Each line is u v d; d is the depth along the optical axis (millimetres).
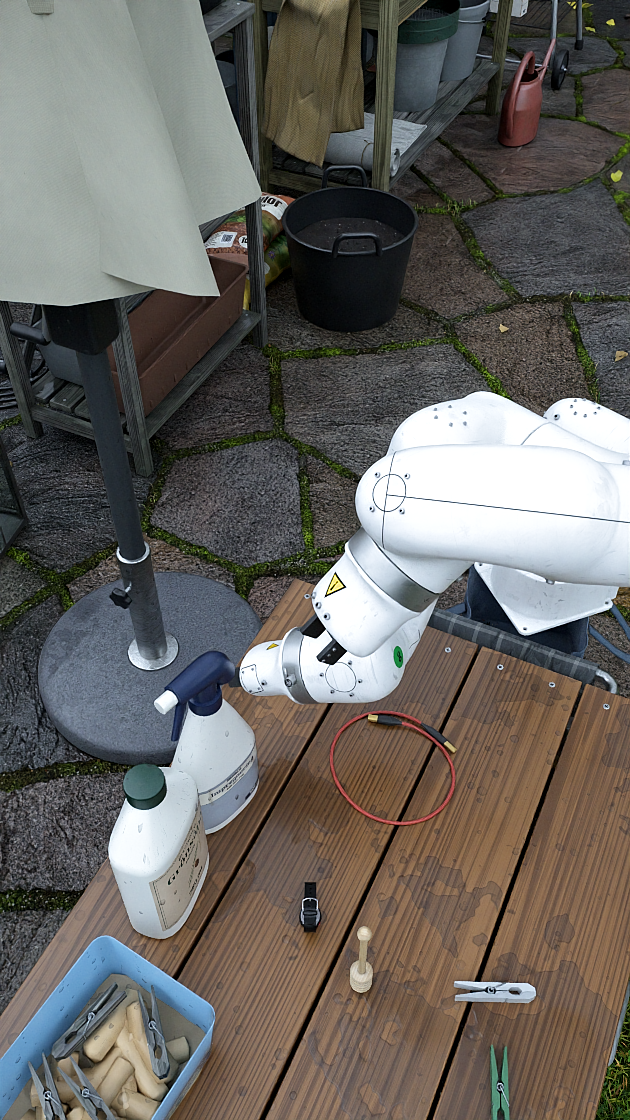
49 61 1021
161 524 2407
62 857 1806
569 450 601
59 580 2274
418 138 3439
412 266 3243
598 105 4107
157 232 1138
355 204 3039
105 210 1118
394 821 994
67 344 1458
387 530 637
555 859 970
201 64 1205
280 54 2929
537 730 1073
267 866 965
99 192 1106
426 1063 843
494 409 837
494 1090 820
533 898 942
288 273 3208
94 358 1482
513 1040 856
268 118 3081
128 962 857
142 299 2608
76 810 1870
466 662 1137
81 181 1096
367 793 1020
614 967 898
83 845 1822
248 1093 828
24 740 1980
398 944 912
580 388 2781
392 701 1100
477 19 3628
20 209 1089
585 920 928
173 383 2556
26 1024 866
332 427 2664
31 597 2247
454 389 2778
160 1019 856
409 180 3662
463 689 1111
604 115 4039
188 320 2785
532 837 986
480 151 3826
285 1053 849
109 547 2346
